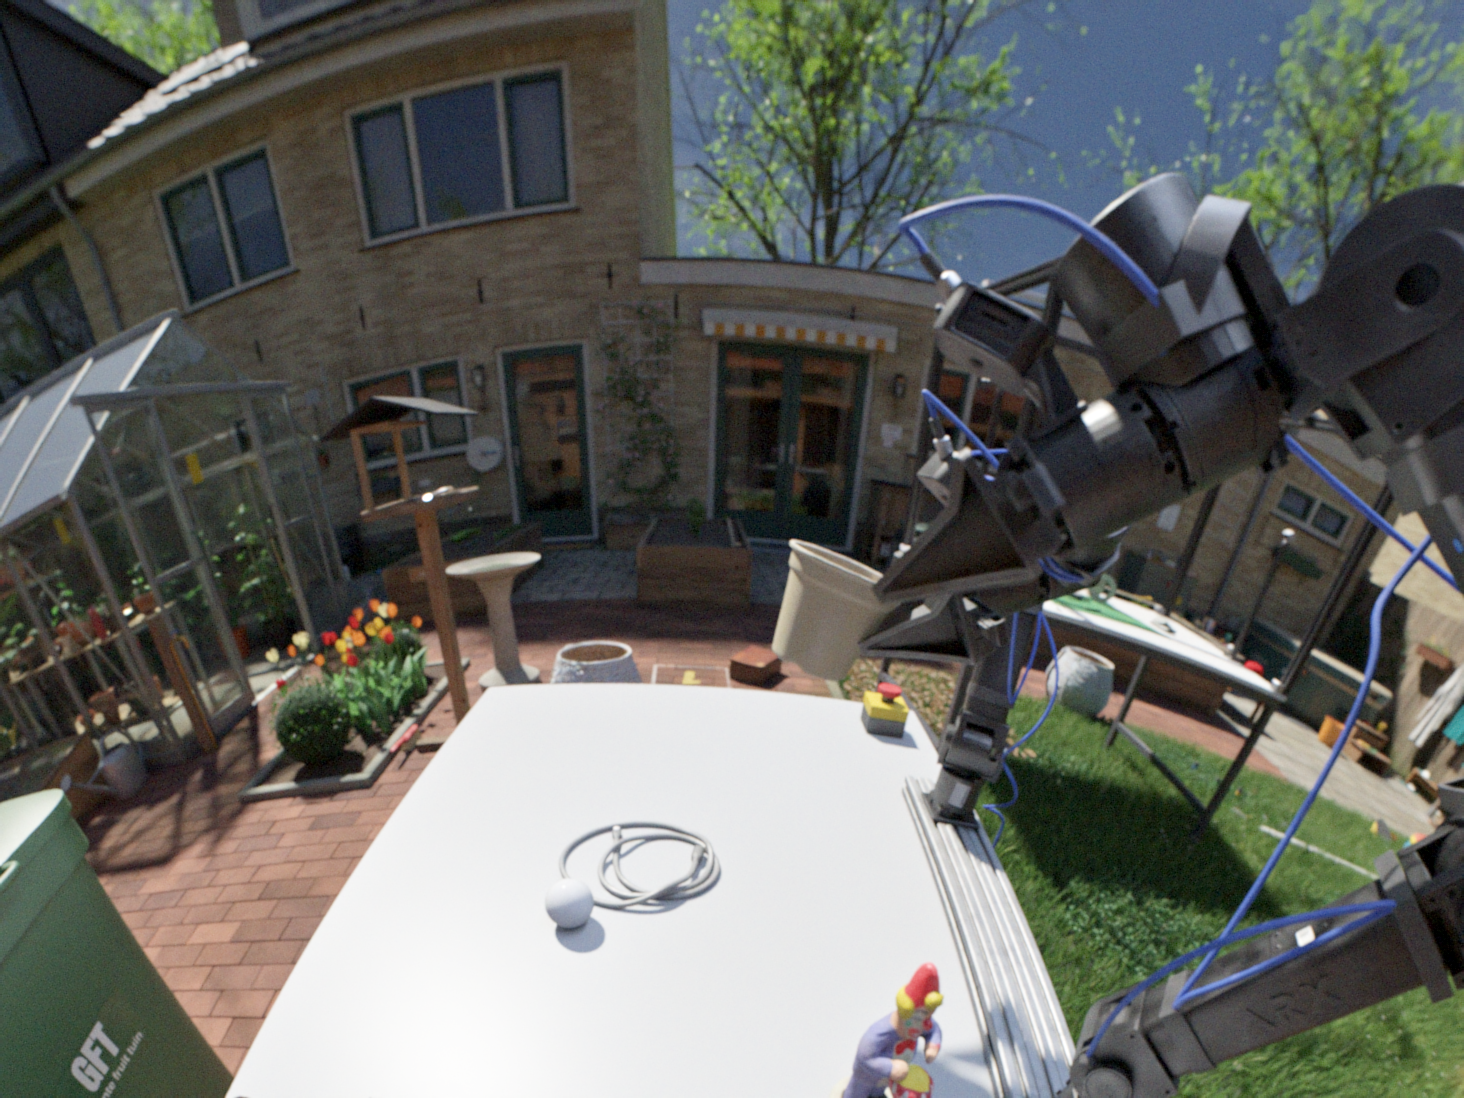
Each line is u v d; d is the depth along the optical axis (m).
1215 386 0.092
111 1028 0.688
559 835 0.737
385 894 0.689
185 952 1.728
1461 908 0.133
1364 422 0.075
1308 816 2.361
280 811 2.182
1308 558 3.335
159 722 2.453
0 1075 0.509
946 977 0.592
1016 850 1.862
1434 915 0.156
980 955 0.568
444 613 1.846
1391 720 3.449
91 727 2.387
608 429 4.342
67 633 2.175
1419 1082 1.233
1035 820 1.984
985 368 0.144
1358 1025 1.410
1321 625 1.045
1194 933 1.639
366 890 0.696
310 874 1.900
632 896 0.653
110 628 2.078
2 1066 0.511
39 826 0.499
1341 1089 1.293
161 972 1.684
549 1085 0.531
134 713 2.625
